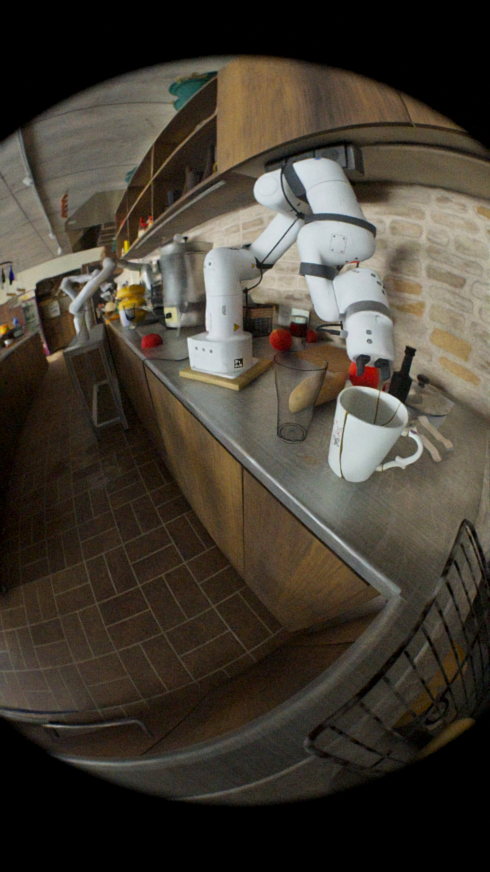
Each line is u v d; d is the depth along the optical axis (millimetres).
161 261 824
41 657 405
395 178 246
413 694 57
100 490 1342
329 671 112
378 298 245
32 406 2376
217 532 843
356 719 58
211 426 395
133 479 1433
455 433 345
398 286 477
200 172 534
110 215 1565
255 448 333
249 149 272
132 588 862
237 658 629
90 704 302
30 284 3662
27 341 2355
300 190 215
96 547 1015
